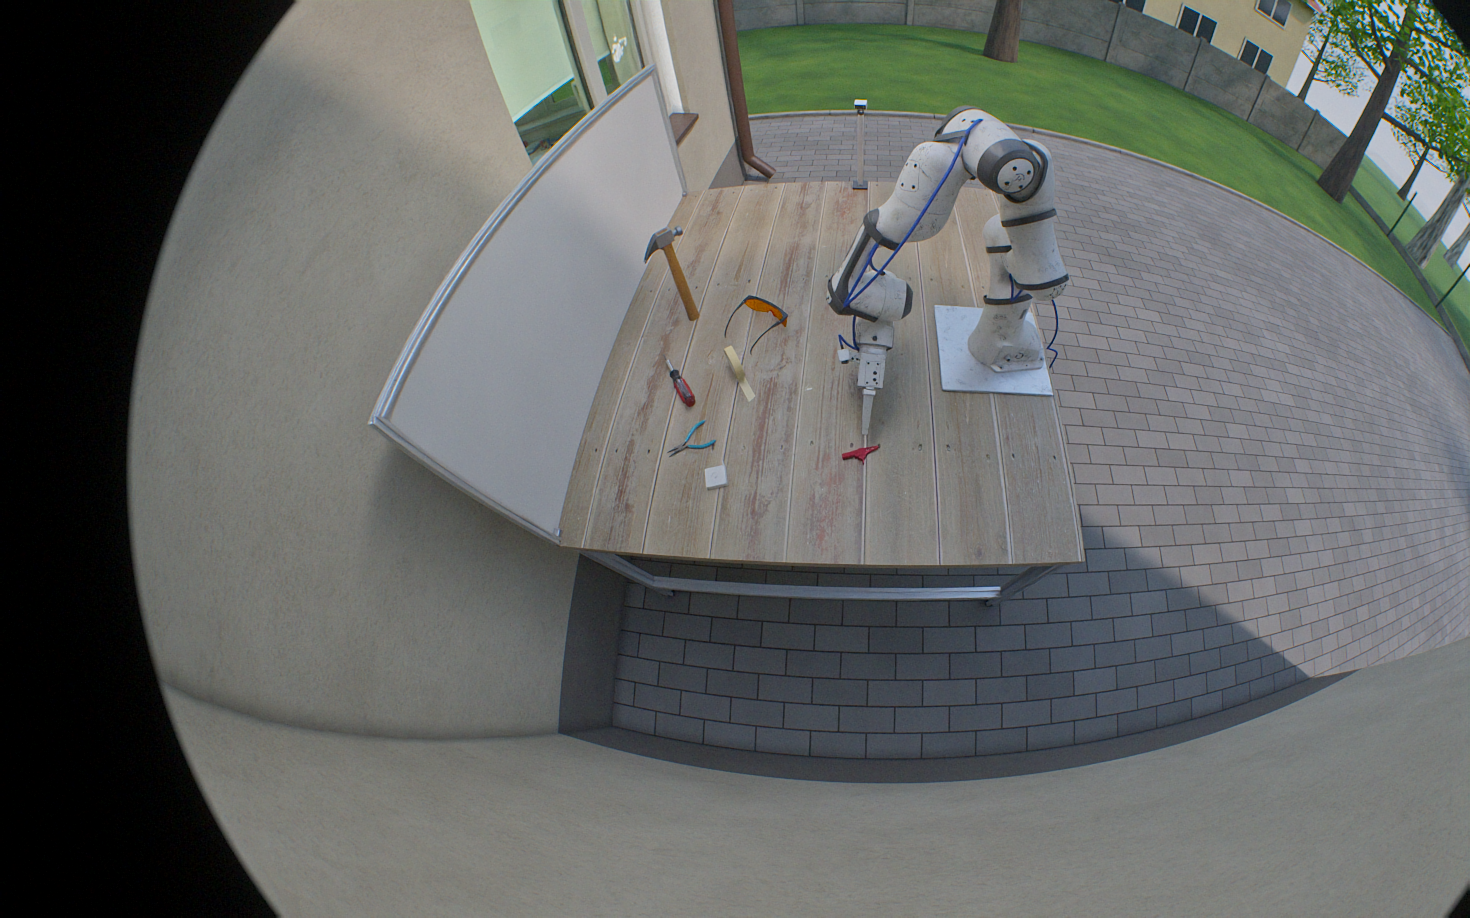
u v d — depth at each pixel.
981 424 1.127
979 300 1.317
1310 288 2.798
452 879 0.195
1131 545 1.760
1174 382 2.148
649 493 1.040
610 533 0.994
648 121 1.174
